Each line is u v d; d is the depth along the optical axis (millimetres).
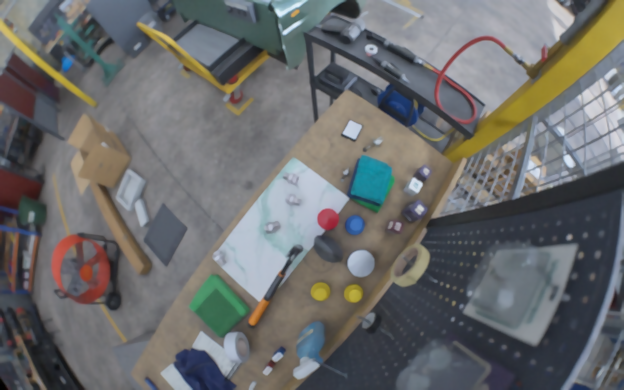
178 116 1923
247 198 1715
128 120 1952
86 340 1256
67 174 1816
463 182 1583
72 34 1090
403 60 833
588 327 66
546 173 1691
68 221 1650
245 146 1822
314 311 702
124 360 905
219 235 1645
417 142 846
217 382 587
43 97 1633
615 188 98
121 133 1913
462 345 206
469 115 769
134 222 1665
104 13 1398
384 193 751
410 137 852
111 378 1152
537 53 2259
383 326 450
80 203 1711
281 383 625
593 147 1839
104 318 1386
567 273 122
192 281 723
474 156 945
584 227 132
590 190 140
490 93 1968
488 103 1933
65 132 2013
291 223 774
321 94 1935
